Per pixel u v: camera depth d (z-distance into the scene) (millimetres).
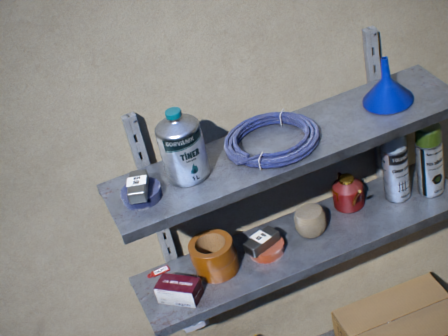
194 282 2010
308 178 2237
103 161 1985
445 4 2115
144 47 1877
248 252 2082
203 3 1875
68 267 2101
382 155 2118
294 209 2274
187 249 2209
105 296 2189
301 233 2126
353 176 2291
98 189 1959
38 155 1916
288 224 2197
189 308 2014
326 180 2263
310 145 1900
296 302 2455
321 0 1980
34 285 2091
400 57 2147
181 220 1838
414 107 1984
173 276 2042
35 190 1959
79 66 1844
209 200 1842
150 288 2098
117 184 1959
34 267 2065
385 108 1976
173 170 1875
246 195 1868
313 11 1987
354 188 2155
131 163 2016
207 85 1984
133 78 1906
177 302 2021
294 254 2098
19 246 2019
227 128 2065
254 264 2096
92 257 2112
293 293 2432
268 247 2091
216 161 1959
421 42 2147
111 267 2149
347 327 2380
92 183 2005
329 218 2185
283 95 2076
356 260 2457
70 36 1802
